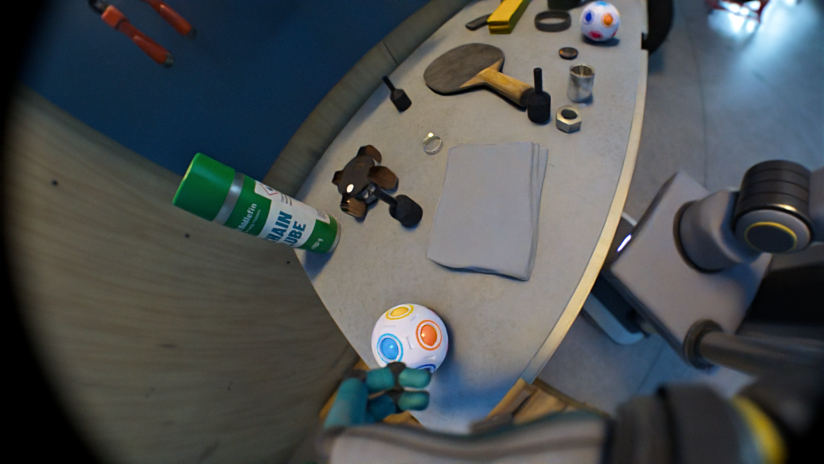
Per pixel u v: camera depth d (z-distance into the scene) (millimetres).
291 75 300
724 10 785
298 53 291
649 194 814
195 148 214
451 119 304
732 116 667
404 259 233
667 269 236
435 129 308
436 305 195
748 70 642
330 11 293
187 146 202
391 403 76
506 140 251
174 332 217
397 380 85
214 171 140
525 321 158
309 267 287
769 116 499
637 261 267
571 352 682
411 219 234
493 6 461
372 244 259
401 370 88
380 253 249
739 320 130
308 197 369
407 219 230
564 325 186
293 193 406
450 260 188
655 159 860
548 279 167
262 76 262
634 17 259
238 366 366
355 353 873
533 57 302
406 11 408
